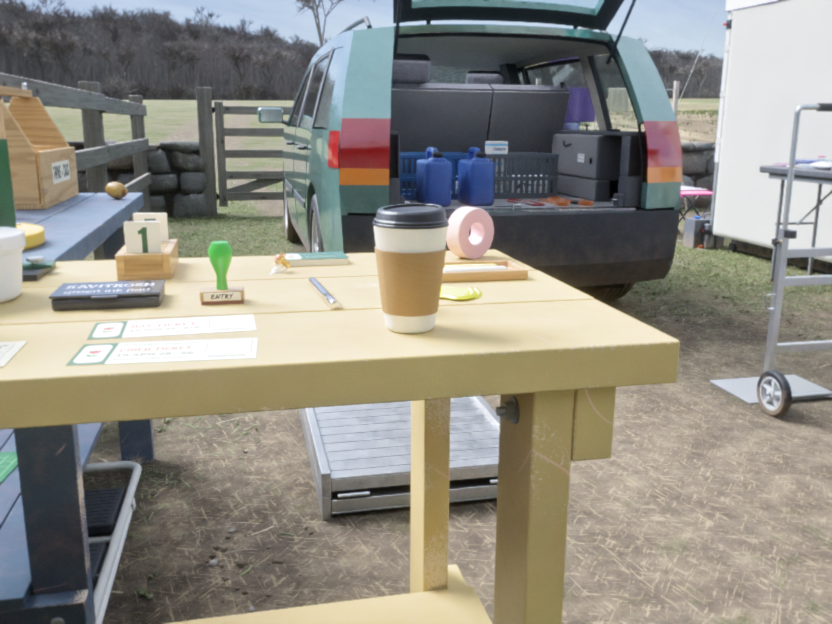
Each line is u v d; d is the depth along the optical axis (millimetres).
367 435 2248
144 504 2079
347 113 3411
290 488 2176
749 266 5644
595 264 3632
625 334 694
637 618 1614
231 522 1989
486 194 3739
